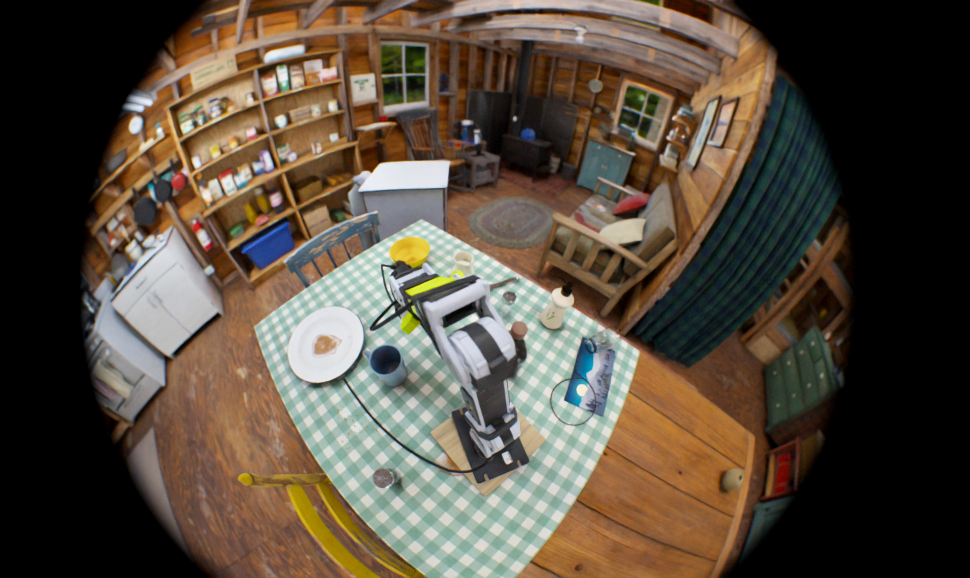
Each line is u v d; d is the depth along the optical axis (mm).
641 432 459
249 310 1493
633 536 267
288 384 509
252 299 1574
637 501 331
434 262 868
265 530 508
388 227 1215
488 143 3760
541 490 388
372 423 479
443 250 918
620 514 318
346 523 324
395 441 453
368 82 1754
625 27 905
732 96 473
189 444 637
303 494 300
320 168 1948
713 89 786
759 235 559
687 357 1189
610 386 560
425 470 417
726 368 1260
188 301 1055
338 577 452
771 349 1084
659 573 159
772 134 288
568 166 3410
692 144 1312
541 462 434
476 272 843
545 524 330
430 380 569
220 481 590
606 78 2383
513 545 299
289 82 1172
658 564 182
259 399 1043
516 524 335
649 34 820
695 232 846
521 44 2322
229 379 1070
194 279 1091
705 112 964
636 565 203
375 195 1065
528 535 314
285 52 855
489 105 3199
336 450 419
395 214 1158
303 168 1799
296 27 889
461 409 511
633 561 215
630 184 3218
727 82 510
